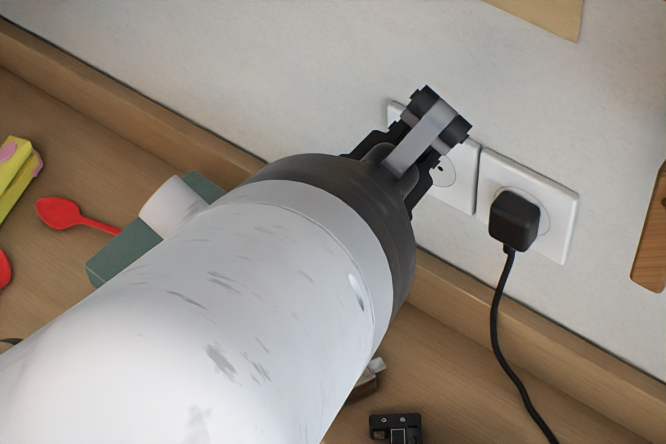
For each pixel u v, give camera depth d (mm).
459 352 1006
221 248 300
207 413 249
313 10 851
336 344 306
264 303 282
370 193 387
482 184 857
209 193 978
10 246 1105
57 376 256
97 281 941
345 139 953
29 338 289
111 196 1137
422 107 419
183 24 986
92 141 1185
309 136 986
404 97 857
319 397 288
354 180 388
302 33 882
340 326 313
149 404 250
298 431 270
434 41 787
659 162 726
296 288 300
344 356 312
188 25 982
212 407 249
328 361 298
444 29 771
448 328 1022
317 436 291
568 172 795
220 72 1005
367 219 369
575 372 938
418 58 813
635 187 760
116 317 256
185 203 359
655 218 573
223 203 348
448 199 901
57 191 1145
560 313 931
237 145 1082
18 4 1172
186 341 253
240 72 983
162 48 1041
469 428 960
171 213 357
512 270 932
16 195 1129
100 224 1102
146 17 1019
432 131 421
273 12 886
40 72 1204
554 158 794
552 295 920
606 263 842
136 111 1119
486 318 969
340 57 873
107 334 253
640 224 784
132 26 1047
